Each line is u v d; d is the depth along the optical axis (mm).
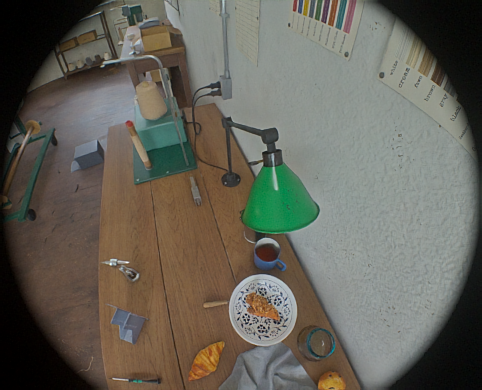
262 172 418
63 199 1971
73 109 3057
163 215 847
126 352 559
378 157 325
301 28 392
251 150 968
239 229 806
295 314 585
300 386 500
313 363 545
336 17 301
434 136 227
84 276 1518
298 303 647
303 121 503
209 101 1674
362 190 380
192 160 1017
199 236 790
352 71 319
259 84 680
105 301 646
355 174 387
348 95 345
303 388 497
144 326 606
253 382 505
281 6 429
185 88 2506
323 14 323
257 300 577
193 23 1420
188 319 622
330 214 504
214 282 690
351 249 458
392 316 372
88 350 1209
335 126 402
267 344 539
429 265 275
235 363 548
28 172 2226
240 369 534
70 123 2809
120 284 681
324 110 418
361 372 519
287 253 748
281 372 530
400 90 249
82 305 1388
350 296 505
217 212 854
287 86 523
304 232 671
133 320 550
